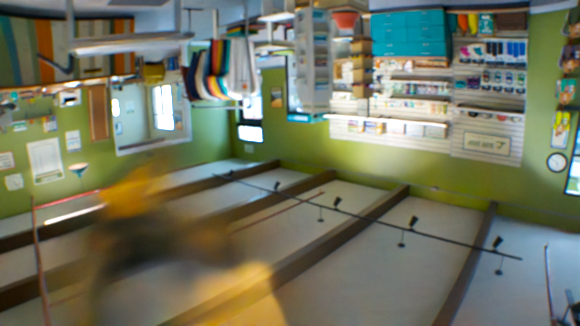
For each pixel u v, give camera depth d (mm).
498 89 3645
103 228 83
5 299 2257
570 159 3200
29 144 4572
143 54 7920
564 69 2901
